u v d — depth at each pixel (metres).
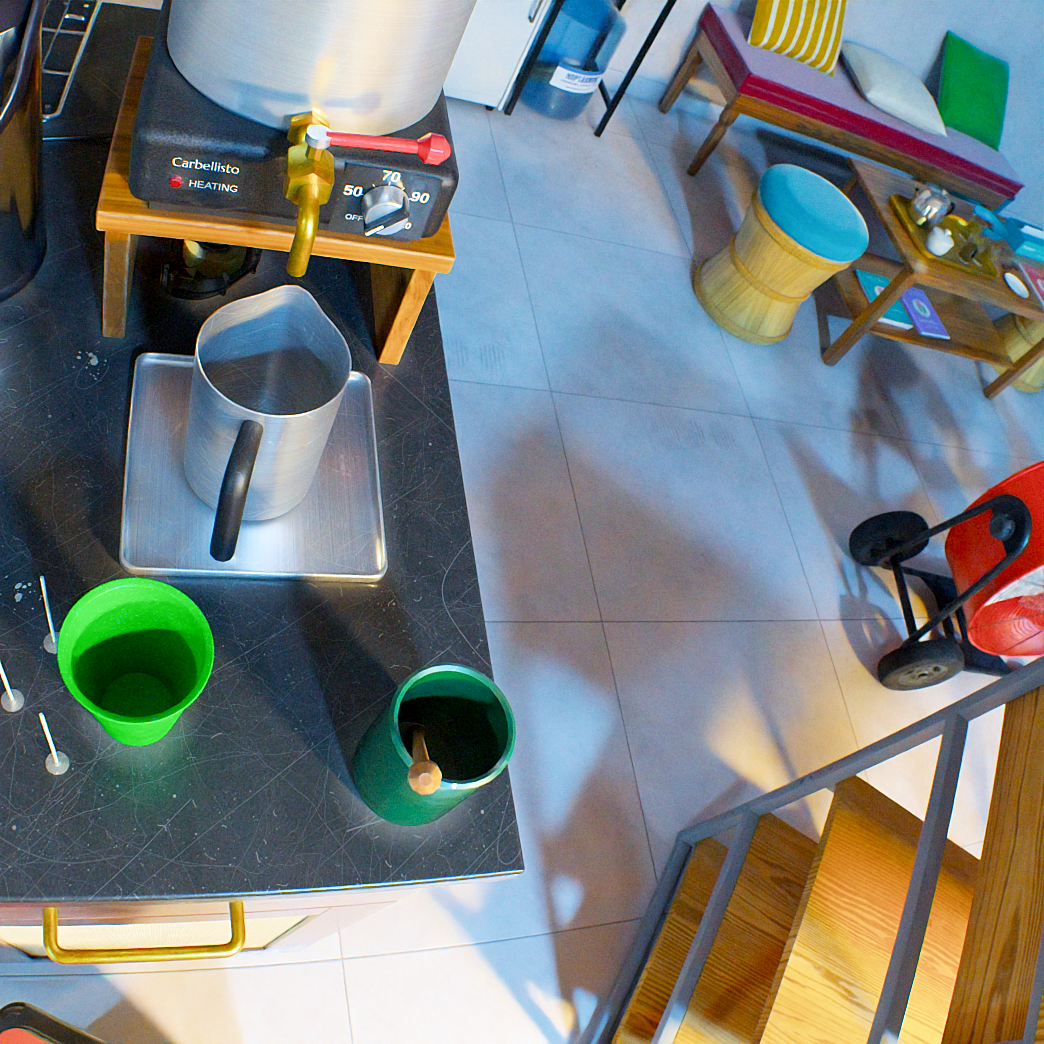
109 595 0.463
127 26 0.864
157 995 1.180
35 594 0.540
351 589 0.634
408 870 0.547
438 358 0.780
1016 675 0.996
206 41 0.487
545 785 1.608
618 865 1.579
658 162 2.890
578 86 2.659
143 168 0.515
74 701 0.517
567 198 2.570
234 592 0.598
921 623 2.227
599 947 1.483
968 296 2.451
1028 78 3.176
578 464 2.040
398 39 0.492
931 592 2.305
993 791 0.939
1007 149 3.525
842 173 3.450
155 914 0.644
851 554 2.208
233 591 0.598
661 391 2.280
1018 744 0.950
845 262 2.297
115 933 0.811
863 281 2.666
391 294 0.723
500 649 1.719
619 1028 1.368
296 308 0.593
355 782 0.557
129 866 0.482
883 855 1.231
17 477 0.573
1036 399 3.141
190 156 0.515
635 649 1.840
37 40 0.499
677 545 2.031
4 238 0.584
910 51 3.028
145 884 0.480
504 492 1.917
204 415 0.541
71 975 1.145
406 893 0.695
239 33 0.473
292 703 0.575
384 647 0.621
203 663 0.464
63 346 0.639
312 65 0.488
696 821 1.686
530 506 1.925
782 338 2.560
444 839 0.567
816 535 2.233
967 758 2.051
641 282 2.490
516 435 2.013
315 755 0.563
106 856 0.479
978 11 2.876
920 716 2.058
